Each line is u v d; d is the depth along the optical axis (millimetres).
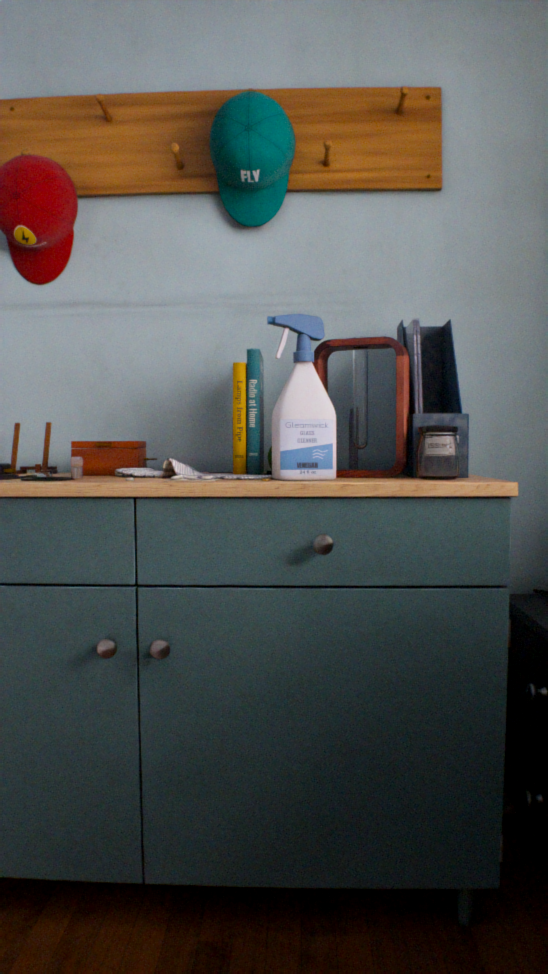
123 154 1421
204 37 1420
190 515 1038
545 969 998
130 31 1425
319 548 1003
